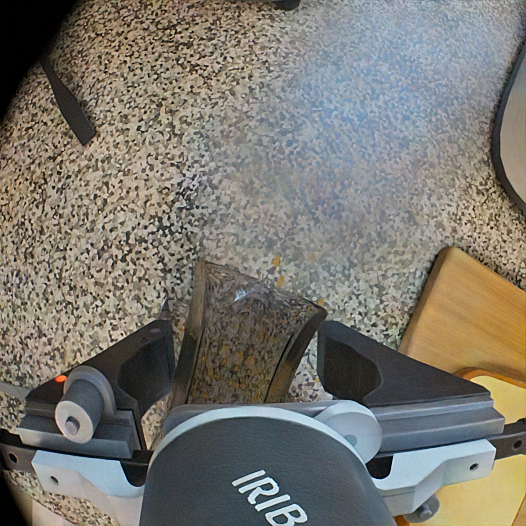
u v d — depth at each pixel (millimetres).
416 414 117
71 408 65
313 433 76
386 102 238
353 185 230
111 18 148
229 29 189
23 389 132
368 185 234
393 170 241
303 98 214
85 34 140
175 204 184
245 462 58
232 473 55
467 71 266
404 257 245
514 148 245
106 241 166
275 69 205
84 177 156
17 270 136
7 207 129
